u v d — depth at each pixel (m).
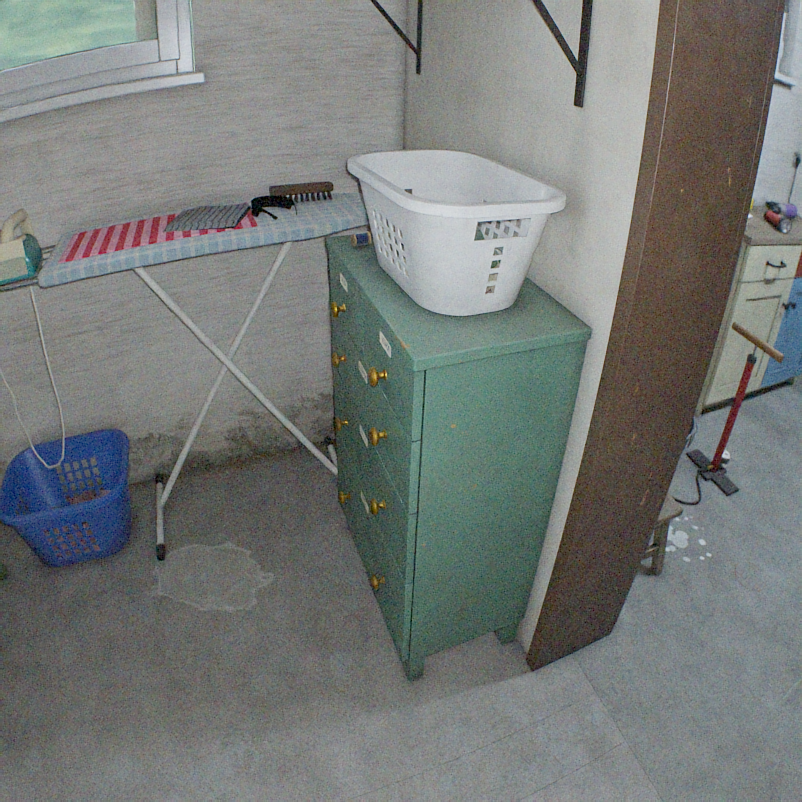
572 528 1.106
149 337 1.666
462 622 1.290
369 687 1.336
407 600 1.167
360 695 1.317
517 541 1.204
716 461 1.959
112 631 1.408
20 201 1.302
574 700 1.298
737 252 0.874
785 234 1.962
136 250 1.206
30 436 1.651
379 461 1.173
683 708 1.251
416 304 1.007
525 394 0.985
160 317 1.649
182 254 1.221
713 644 1.398
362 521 1.443
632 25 0.697
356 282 1.097
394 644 1.440
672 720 1.228
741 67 0.678
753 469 2.020
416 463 0.974
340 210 1.427
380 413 1.104
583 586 1.231
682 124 0.696
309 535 1.745
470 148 1.264
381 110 1.581
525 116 1.024
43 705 1.197
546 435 1.062
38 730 1.139
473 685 1.343
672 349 0.930
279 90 1.445
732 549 1.684
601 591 1.284
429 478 1.000
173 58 1.330
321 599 1.551
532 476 1.109
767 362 2.305
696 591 1.555
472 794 1.117
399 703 1.302
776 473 1.998
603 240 0.887
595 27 0.773
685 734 1.192
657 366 0.936
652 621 1.478
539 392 0.996
